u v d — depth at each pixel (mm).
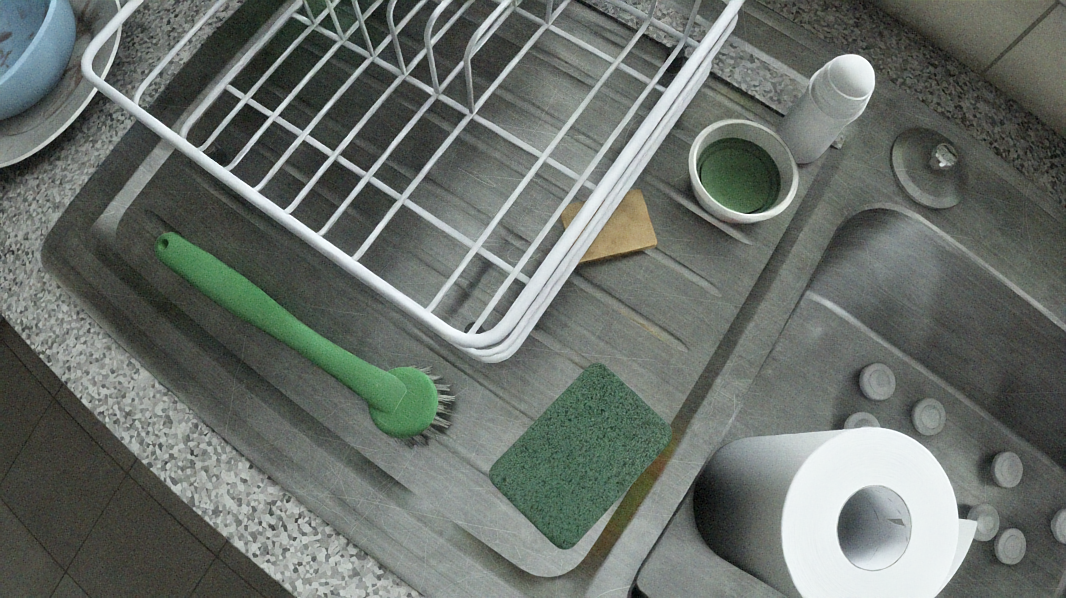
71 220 396
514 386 376
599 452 333
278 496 355
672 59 404
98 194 401
